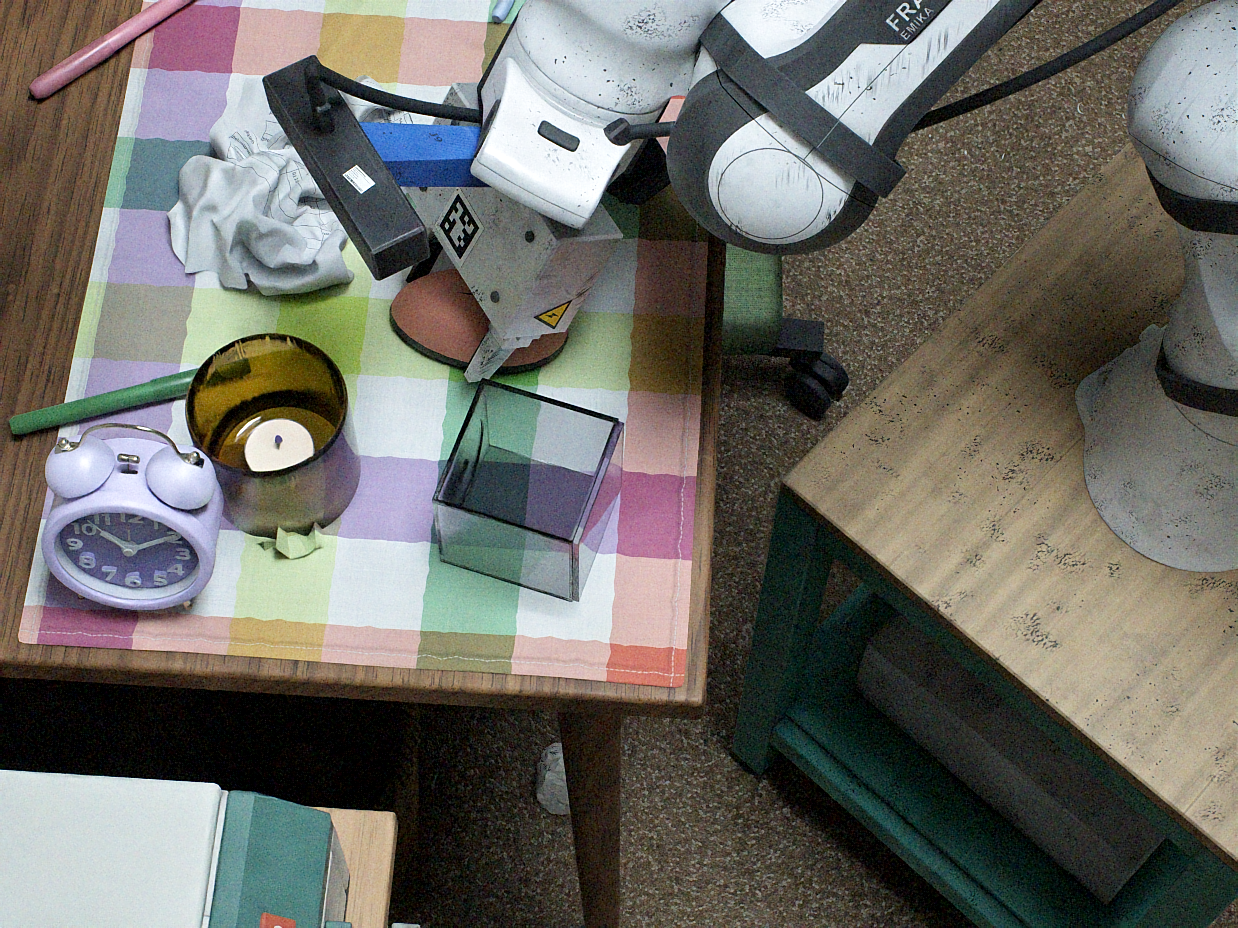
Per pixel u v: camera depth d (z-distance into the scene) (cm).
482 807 190.6
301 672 117.0
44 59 134.7
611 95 108.6
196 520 112.0
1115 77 226.6
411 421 123.7
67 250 128.5
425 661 117.2
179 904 107.6
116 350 125.5
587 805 146.9
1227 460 131.3
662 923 186.3
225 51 135.0
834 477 144.0
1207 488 134.5
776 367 210.7
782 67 98.5
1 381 124.6
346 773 188.5
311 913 111.1
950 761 175.3
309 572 119.4
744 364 210.8
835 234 103.0
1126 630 139.4
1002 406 146.6
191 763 182.6
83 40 135.4
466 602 118.8
